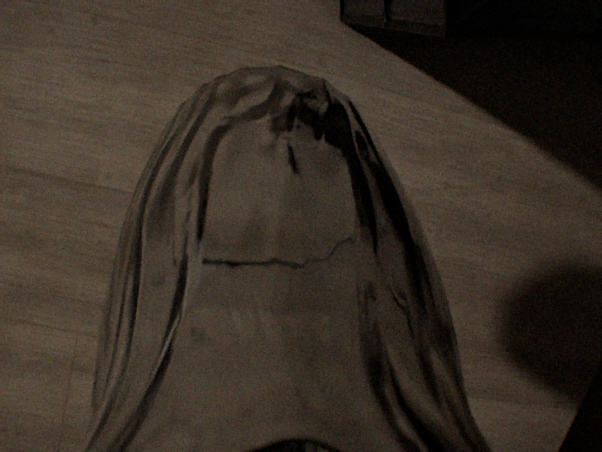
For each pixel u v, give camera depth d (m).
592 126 0.408
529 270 0.433
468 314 0.435
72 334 0.392
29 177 0.359
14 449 0.410
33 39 0.336
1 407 0.399
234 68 0.360
